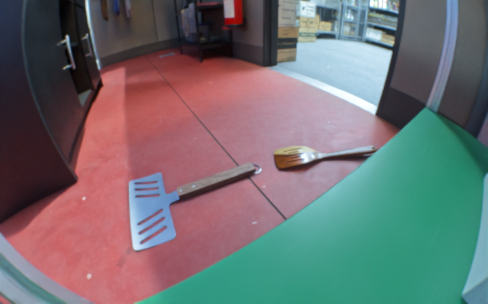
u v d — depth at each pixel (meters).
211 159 0.607
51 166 0.440
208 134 0.717
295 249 0.158
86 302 0.080
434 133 0.305
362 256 0.147
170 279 0.330
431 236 0.149
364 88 1.144
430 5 0.388
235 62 1.615
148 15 2.261
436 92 0.374
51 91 0.434
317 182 0.526
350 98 0.992
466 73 0.398
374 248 0.151
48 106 0.407
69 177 0.500
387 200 0.191
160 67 1.682
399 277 0.126
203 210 0.462
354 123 0.777
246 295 0.129
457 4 0.182
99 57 2.199
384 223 0.170
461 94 0.452
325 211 0.186
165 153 0.635
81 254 0.341
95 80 1.131
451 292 0.096
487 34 0.209
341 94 1.032
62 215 0.418
